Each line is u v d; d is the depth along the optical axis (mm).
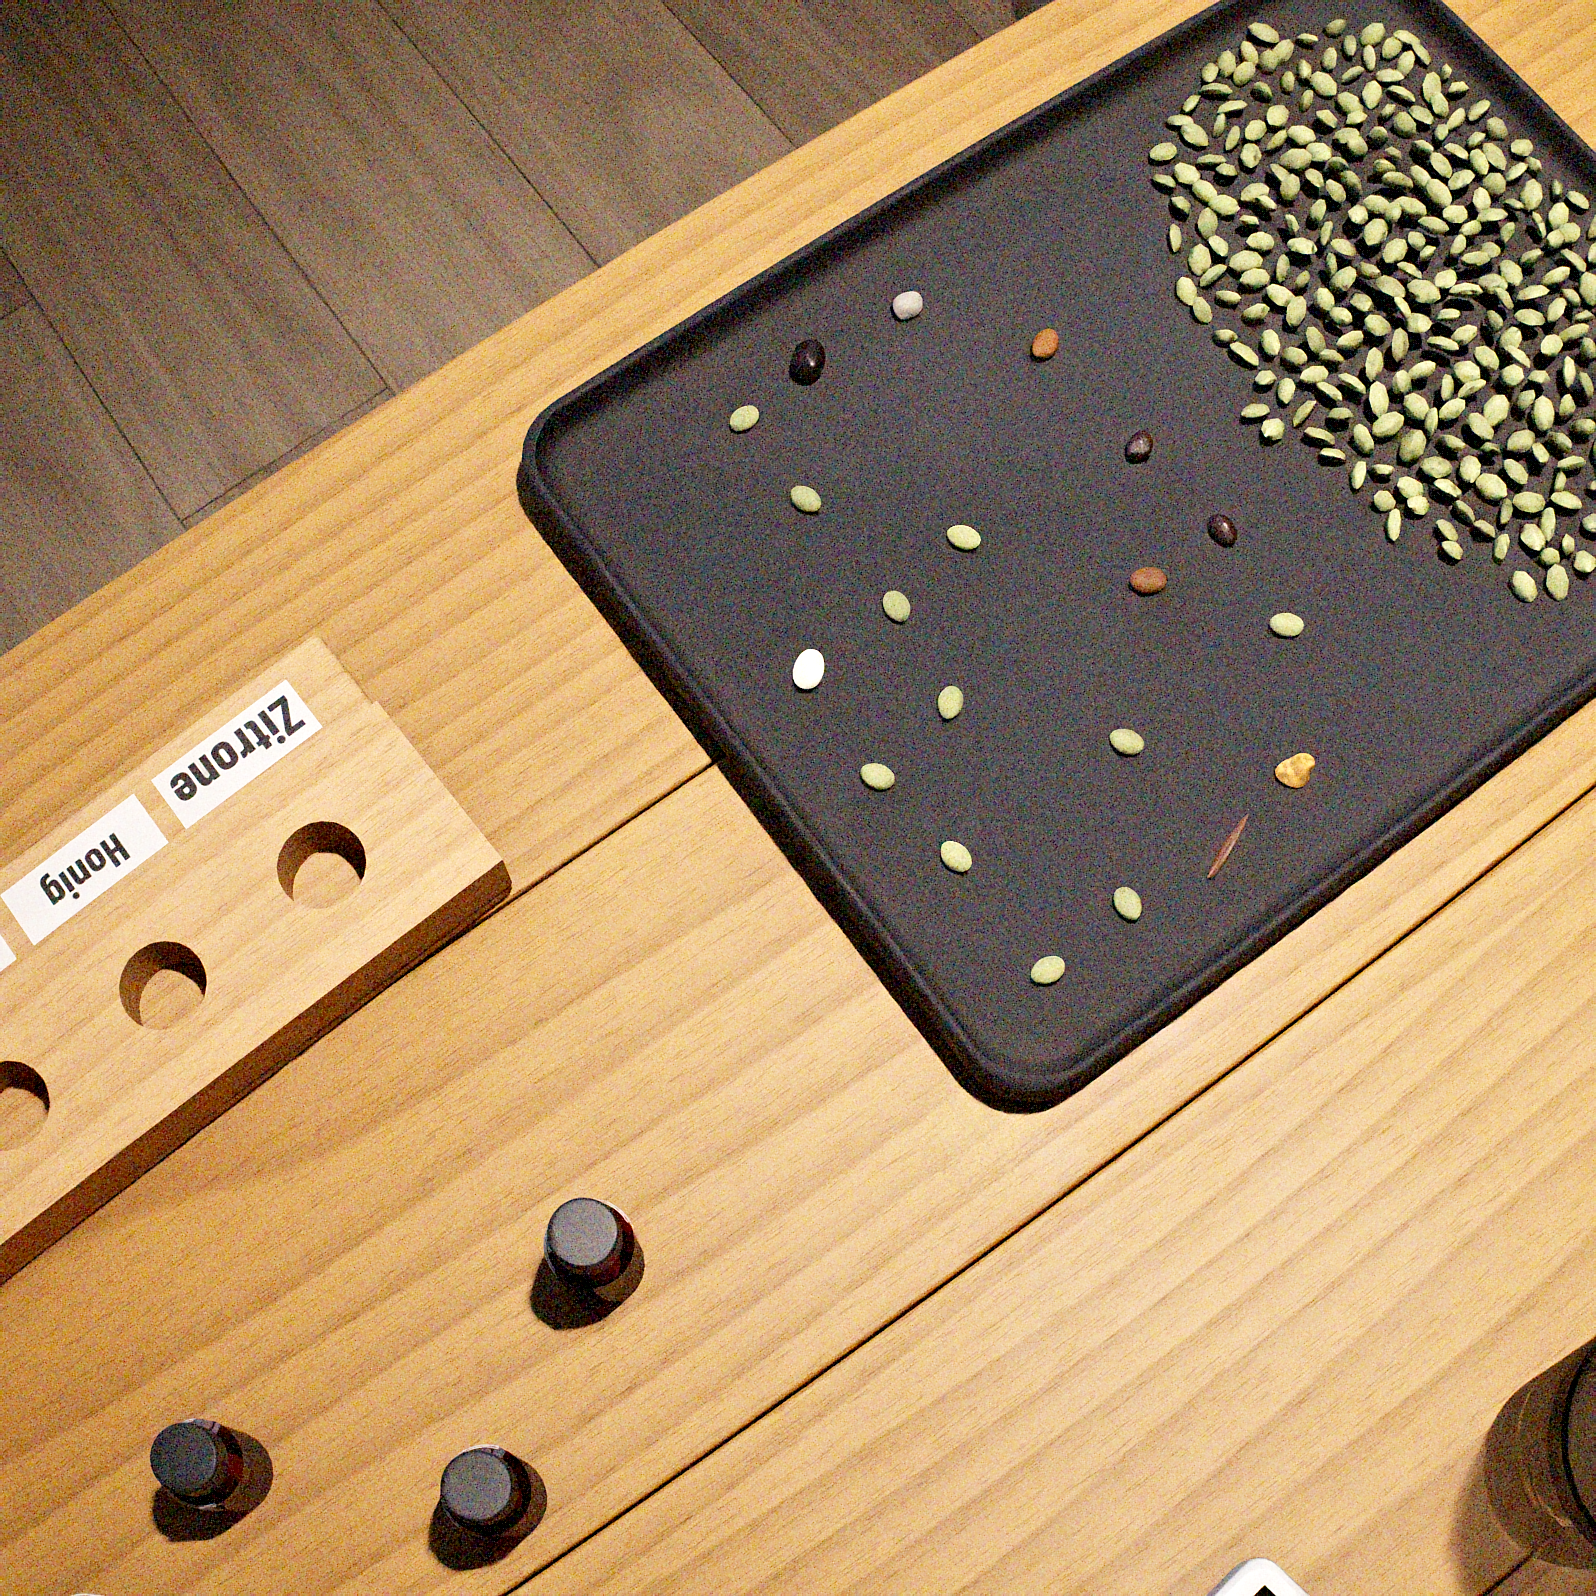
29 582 1730
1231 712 658
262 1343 607
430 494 688
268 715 648
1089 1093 627
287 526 686
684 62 1876
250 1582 586
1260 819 648
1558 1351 602
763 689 662
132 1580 586
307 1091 630
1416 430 678
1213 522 673
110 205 1842
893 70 1871
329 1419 601
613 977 640
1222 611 669
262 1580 587
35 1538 590
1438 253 708
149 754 663
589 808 656
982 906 641
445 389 700
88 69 1890
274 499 689
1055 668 663
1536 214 703
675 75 1872
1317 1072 628
